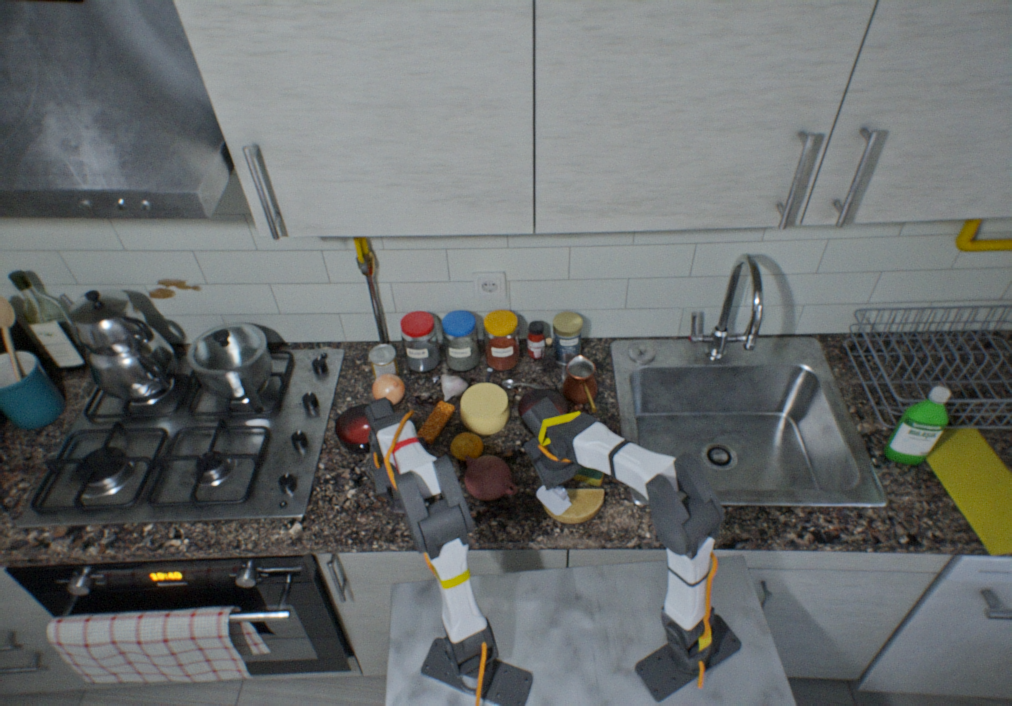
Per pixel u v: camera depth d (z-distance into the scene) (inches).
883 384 70.79
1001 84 44.27
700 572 45.64
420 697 51.97
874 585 66.90
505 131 45.85
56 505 63.52
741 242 67.55
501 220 50.57
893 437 63.37
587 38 41.89
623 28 41.53
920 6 41.11
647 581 57.43
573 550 63.58
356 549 60.38
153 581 63.45
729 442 74.70
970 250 66.27
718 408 76.92
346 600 70.07
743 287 71.40
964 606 68.11
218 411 70.19
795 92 44.26
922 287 71.51
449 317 70.84
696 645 50.88
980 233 67.14
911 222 66.20
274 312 73.95
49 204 44.16
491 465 61.80
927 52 42.84
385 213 50.23
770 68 43.22
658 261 69.08
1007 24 41.93
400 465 45.63
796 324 74.92
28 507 63.51
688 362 73.28
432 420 68.18
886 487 62.81
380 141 46.41
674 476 44.20
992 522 60.21
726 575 57.70
